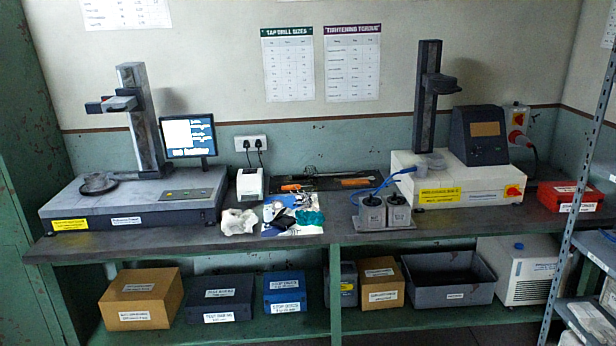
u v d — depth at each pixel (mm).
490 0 2088
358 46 2134
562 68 2255
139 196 1923
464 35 2149
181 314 2306
